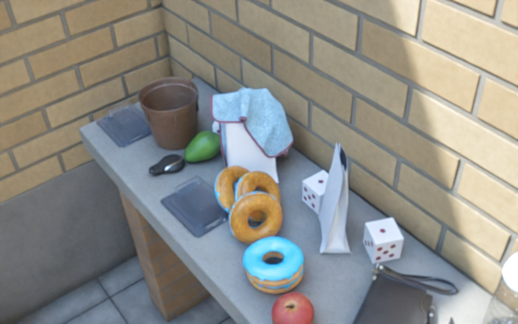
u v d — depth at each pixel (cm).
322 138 111.6
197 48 138.4
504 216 80.7
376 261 96.1
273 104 106.0
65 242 166.0
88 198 163.0
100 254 177.7
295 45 104.6
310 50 102.1
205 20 128.9
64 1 128.0
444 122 82.4
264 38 112.7
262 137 106.7
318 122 109.9
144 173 117.0
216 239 102.2
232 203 102.2
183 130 118.6
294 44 104.7
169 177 115.7
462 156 82.9
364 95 95.0
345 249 97.7
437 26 75.6
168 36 149.2
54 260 166.8
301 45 103.1
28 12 123.8
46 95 137.7
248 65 121.9
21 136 139.0
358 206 106.8
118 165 119.4
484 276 89.7
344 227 93.8
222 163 118.2
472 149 80.2
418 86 84.1
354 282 93.4
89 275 179.5
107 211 170.3
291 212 106.5
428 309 86.8
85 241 170.8
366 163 103.0
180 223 105.7
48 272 167.7
